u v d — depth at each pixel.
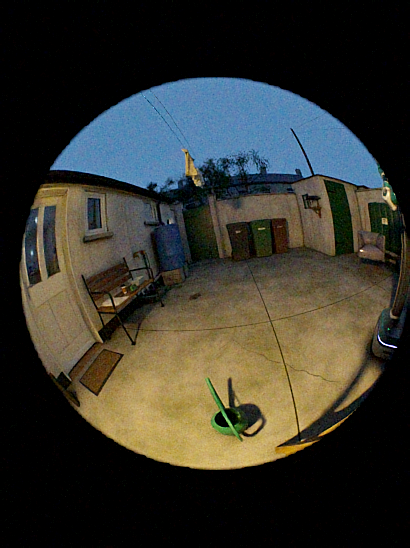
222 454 0.204
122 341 1.316
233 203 4.310
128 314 1.943
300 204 3.874
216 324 1.499
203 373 0.887
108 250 1.683
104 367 0.843
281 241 3.941
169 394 0.690
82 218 1.110
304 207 3.694
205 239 4.767
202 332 1.402
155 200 3.255
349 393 0.260
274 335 1.133
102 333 1.294
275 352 0.941
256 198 4.180
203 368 0.938
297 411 0.384
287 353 0.887
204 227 4.634
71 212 0.887
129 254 2.207
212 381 0.802
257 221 3.638
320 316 1.137
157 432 0.341
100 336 1.241
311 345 0.859
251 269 3.106
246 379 0.768
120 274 1.789
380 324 0.402
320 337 0.890
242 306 1.753
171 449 0.218
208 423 0.455
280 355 0.893
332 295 1.378
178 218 4.602
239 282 2.531
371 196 1.406
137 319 1.822
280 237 3.905
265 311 1.533
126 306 1.939
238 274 2.955
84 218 1.177
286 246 3.973
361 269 1.665
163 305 2.132
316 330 0.989
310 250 3.776
